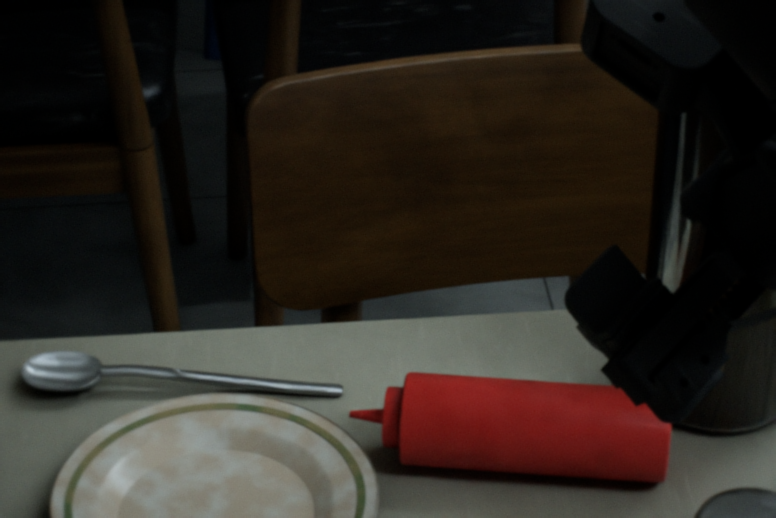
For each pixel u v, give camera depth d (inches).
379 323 48.70
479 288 100.84
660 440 41.98
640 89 24.31
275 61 78.67
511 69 56.07
